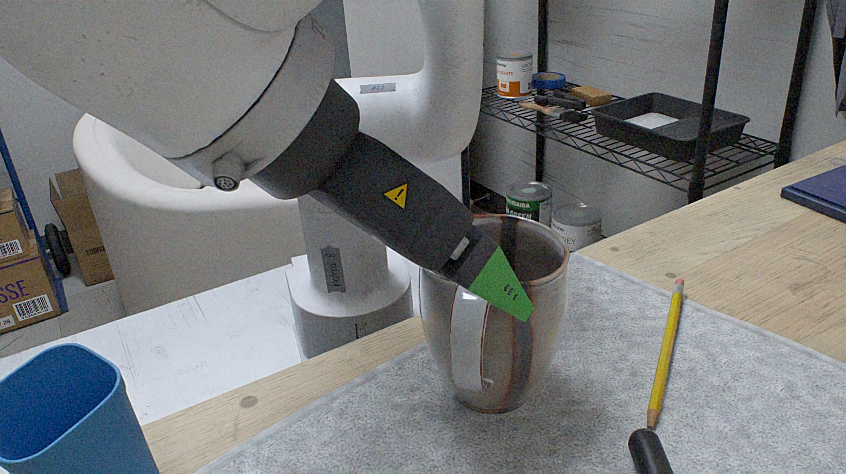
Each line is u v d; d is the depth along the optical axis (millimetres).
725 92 1609
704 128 1293
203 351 708
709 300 509
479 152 2641
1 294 2061
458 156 2355
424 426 401
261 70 211
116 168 1537
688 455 367
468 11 443
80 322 2153
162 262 1553
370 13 2639
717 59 1225
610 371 435
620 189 2028
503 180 2557
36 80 197
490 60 2393
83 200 2219
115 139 1651
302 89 224
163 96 201
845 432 373
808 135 1457
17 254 2048
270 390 446
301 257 726
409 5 2345
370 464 376
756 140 1543
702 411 397
